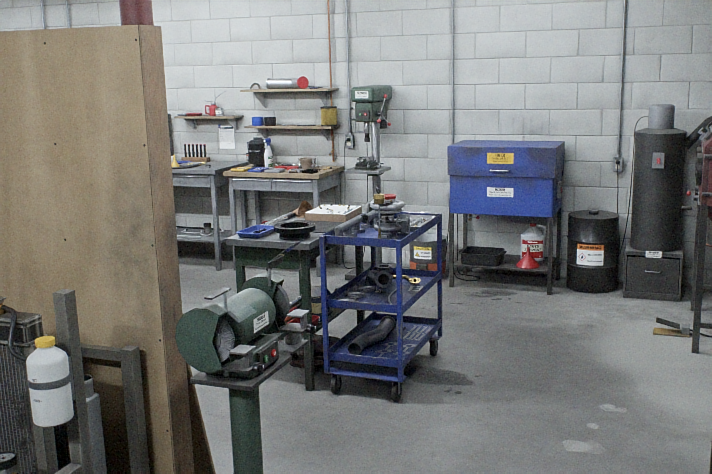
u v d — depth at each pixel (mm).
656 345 5145
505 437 3957
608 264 6260
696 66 6080
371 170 6614
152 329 2452
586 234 6220
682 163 5944
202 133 7705
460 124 6807
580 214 6340
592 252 6230
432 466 3694
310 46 7139
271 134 7450
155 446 2542
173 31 7592
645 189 5988
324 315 4417
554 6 6349
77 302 2534
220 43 7444
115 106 2334
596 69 6335
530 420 4134
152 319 2444
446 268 7114
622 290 6358
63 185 2459
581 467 3651
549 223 6176
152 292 2423
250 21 7293
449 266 6533
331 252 7482
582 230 6233
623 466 3651
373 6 6863
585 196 6564
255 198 7562
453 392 4504
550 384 4580
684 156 5964
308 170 6922
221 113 7448
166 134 2393
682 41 6078
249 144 7257
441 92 6807
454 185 6379
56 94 2399
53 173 2463
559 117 6508
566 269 6741
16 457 2114
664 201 5948
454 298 6260
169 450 2525
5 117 2485
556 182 6234
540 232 6537
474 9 6571
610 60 6284
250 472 2456
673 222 5997
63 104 2398
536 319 5713
